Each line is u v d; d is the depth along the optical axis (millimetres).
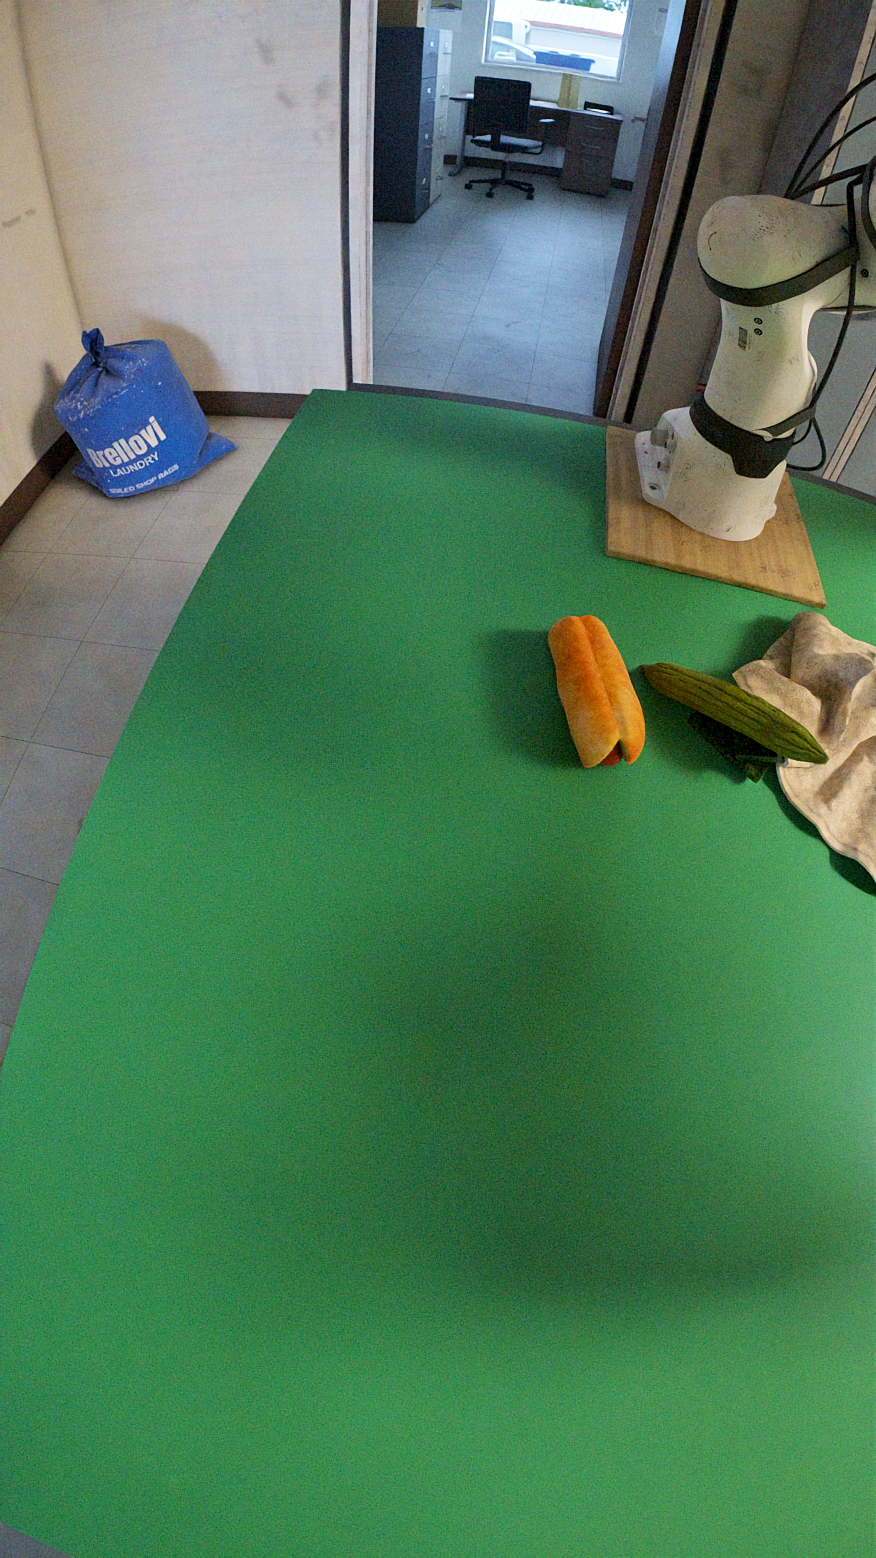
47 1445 268
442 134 3257
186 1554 239
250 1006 454
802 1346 345
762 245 408
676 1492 289
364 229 1462
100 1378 306
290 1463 294
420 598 650
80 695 1432
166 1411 302
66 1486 252
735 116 992
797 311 465
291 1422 310
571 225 3525
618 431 819
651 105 1438
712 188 1177
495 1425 320
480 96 3110
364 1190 399
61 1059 418
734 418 606
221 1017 448
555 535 713
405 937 488
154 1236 366
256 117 1131
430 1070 443
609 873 524
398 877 511
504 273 2860
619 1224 396
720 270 451
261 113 1121
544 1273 377
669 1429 317
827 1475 284
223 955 470
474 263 2917
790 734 523
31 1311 321
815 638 603
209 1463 285
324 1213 389
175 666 592
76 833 1267
